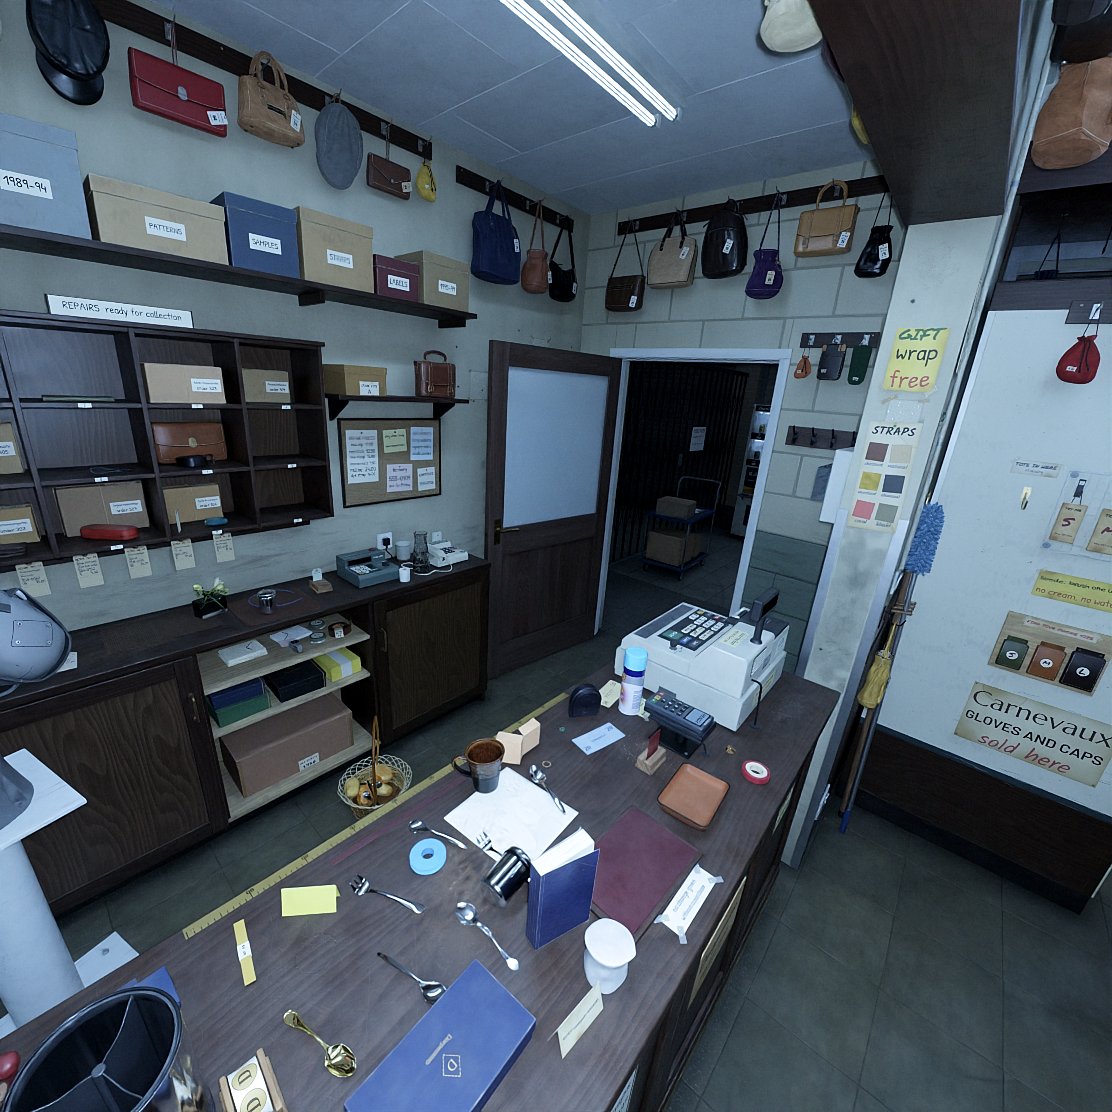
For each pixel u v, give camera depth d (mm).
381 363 2301
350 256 1858
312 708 2306
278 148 1774
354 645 2352
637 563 5567
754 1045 1410
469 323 2610
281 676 2094
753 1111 1268
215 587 2013
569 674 3283
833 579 1670
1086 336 1532
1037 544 1716
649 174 2439
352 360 2195
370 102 1943
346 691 2540
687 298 2781
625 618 4167
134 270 1572
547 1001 731
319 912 831
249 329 1864
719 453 6953
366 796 2081
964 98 782
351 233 1838
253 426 1957
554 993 741
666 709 1300
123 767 1585
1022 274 2468
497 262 2434
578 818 1061
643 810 1093
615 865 944
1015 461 1710
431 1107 577
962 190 1105
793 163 2207
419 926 823
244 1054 643
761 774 1198
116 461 1662
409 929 818
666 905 886
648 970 780
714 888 923
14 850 1082
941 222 1298
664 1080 1100
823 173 2236
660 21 1416
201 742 1748
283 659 1979
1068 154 1022
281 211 1645
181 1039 510
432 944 797
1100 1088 1325
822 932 1740
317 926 811
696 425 7832
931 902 1867
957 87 757
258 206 1594
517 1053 648
